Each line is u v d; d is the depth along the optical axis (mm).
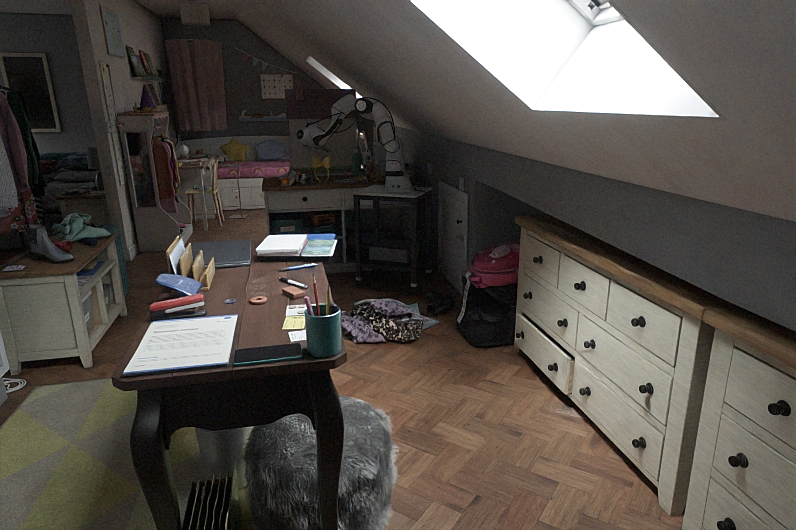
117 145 4825
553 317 2636
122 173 4905
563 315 2538
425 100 3256
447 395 2683
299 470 1551
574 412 2532
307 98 4684
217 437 1945
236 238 5713
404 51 2477
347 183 4313
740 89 1004
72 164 5285
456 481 2090
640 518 1908
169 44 6724
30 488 2089
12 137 3246
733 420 1612
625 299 2062
